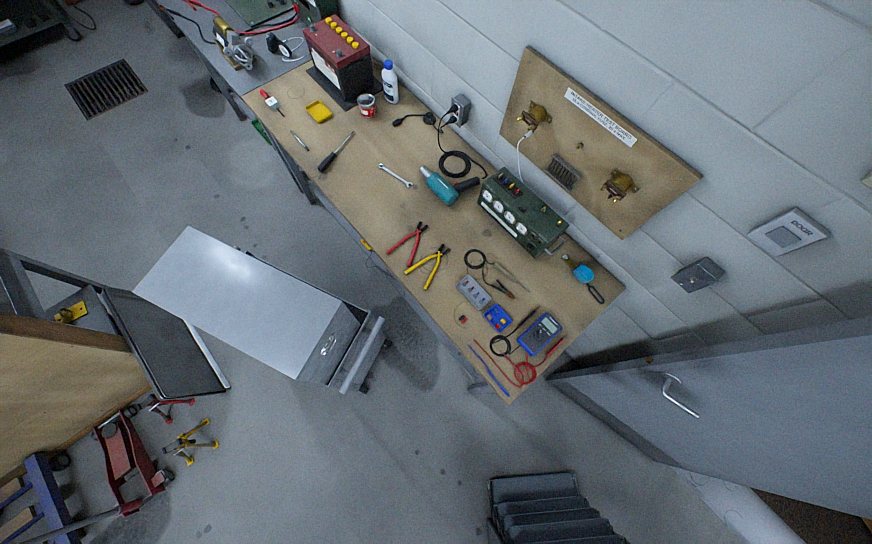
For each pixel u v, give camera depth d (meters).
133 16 3.077
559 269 1.309
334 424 1.901
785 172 0.700
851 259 0.704
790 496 1.176
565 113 1.001
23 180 2.418
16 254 1.480
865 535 1.780
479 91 1.262
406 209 1.386
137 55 2.900
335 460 1.837
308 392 1.958
